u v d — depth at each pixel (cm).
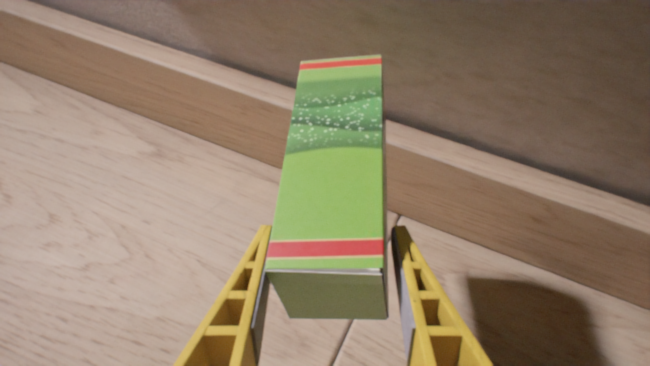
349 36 25.0
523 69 22.0
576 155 24.4
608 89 20.9
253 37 28.3
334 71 19.8
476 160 26.0
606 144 23.1
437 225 31.1
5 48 39.3
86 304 28.3
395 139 27.0
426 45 23.3
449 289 28.9
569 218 25.1
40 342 26.9
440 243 30.8
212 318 12.2
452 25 21.9
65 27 33.3
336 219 14.8
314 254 14.1
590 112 22.1
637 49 19.0
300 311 16.2
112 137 36.4
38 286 29.0
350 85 19.1
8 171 34.4
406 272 14.0
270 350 26.7
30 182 33.8
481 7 20.6
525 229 27.4
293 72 29.1
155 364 26.2
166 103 34.5
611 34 19.0
